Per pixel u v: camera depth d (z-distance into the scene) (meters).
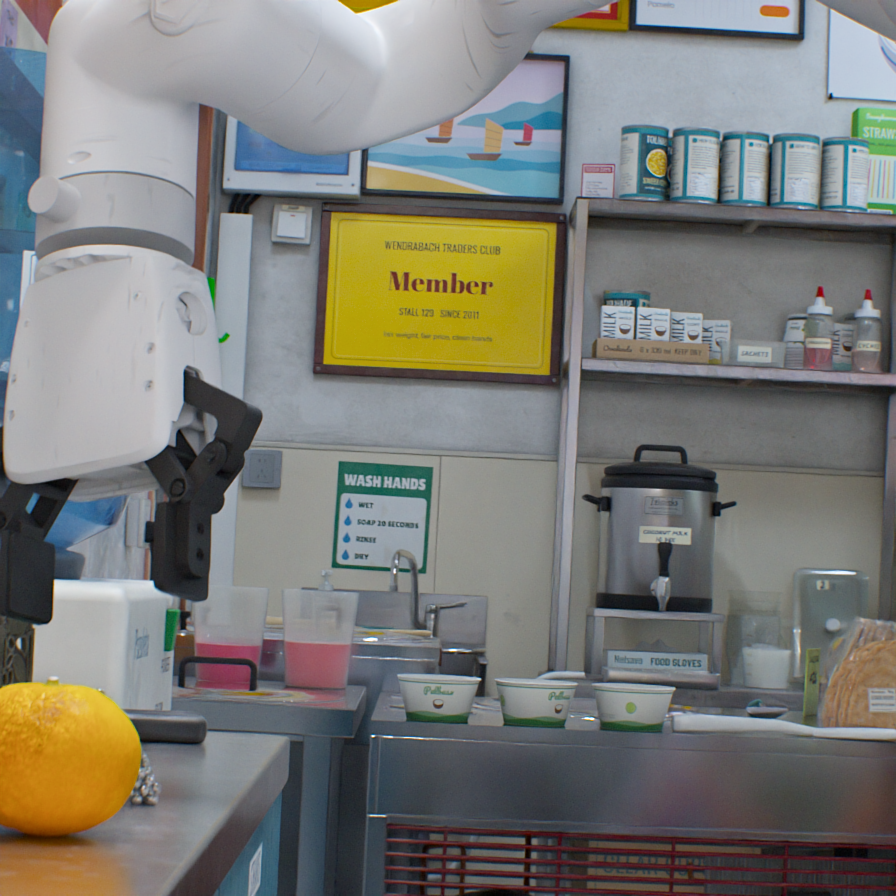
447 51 1.112
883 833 3.074
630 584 4.881
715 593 5.235
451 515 5.244
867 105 5.294
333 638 3.586
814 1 5.305
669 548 4.805
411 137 5.274
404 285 5.267
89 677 1.512
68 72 1.110
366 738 3.785
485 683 5.227
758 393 5.263
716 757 3.079
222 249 5.240
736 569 5.238
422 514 5.243
